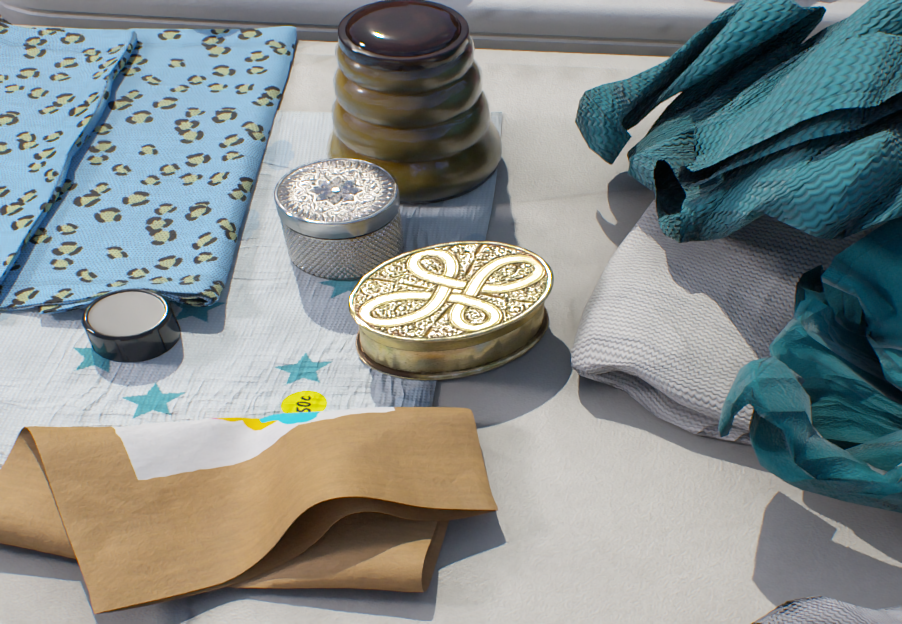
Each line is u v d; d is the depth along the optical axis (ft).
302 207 2.221
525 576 1.895
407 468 1.943
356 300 2.117
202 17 2.991
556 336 2.209
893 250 1.939
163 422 2.045
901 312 1.953
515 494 1.993
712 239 2.125
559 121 2.598
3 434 2.103
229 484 2.001
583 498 1.984
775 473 1.876
